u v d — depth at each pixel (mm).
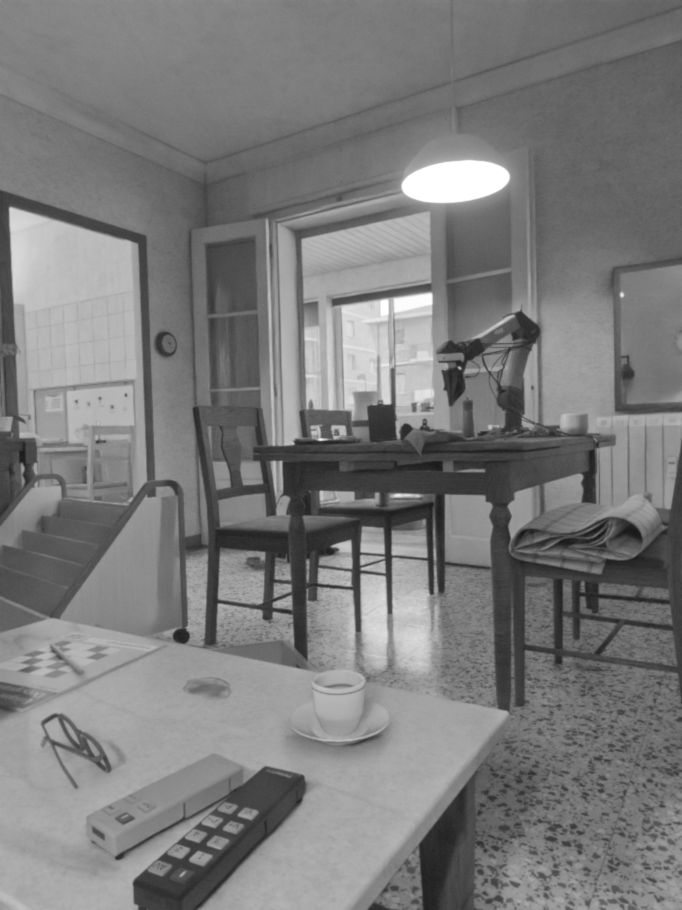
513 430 2226
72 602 2213
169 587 2484
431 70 3628
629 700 1886
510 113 3687
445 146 2310
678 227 3271
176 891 455
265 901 477
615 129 3404
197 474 4825
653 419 3284
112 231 4171
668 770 1497
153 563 2434
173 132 4279
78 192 3973
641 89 3331
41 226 5987
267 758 689
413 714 787
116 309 5491
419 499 5343
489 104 3748
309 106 3989
